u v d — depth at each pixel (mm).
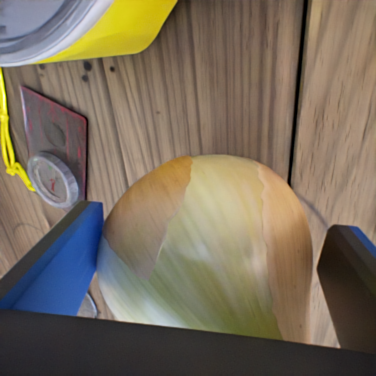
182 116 185
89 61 201
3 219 367
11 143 287
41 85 231
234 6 145
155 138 203
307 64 142
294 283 95
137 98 194
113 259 99
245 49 152
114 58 189
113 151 229
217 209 91
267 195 99
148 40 140
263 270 90
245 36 149
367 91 136
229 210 92
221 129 177
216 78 165
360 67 133
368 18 125
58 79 221
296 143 161
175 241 89
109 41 119
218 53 159
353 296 85
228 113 171
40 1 103
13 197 332
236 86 162
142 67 183
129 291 95
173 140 197
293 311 93
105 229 106
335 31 131
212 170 100
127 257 94
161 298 90
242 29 148
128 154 221
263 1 139
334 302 96
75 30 99
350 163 153
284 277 93
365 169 151
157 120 195
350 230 102
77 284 96
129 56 183
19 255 394
